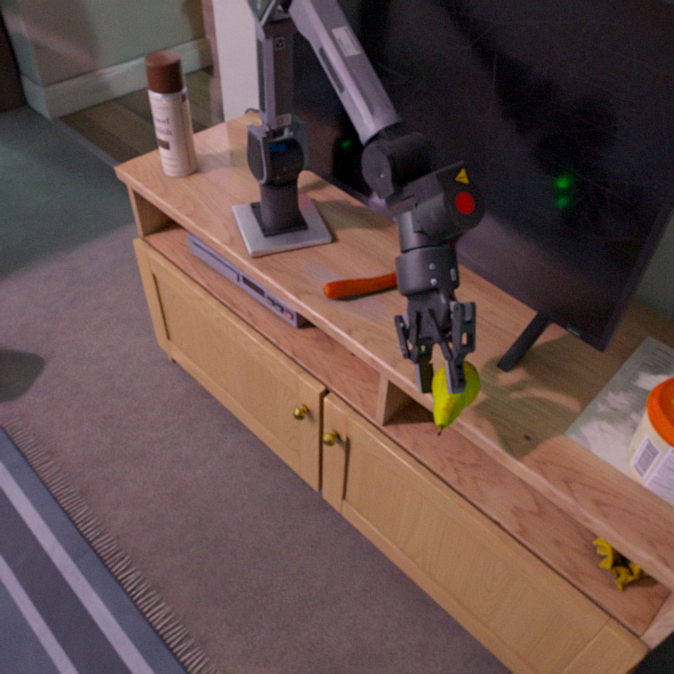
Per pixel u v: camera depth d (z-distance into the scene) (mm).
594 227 763
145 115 2569
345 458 1128
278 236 1076
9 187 2183
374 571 1265
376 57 893
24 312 1754
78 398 1549
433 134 883
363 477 1126
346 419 1046
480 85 787
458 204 693
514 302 993
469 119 825
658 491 753
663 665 1152
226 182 1210
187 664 1135
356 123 763
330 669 1136
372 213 1151
